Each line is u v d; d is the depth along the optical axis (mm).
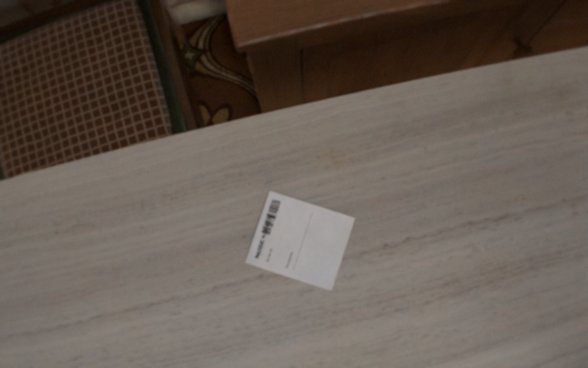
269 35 676
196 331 603
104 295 609
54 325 604
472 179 623
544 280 606
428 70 996
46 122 1025
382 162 627
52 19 1096
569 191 620
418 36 825
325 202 621
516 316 601
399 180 624
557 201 619
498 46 945
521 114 634
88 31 1051
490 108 635
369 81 981
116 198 624
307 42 752
